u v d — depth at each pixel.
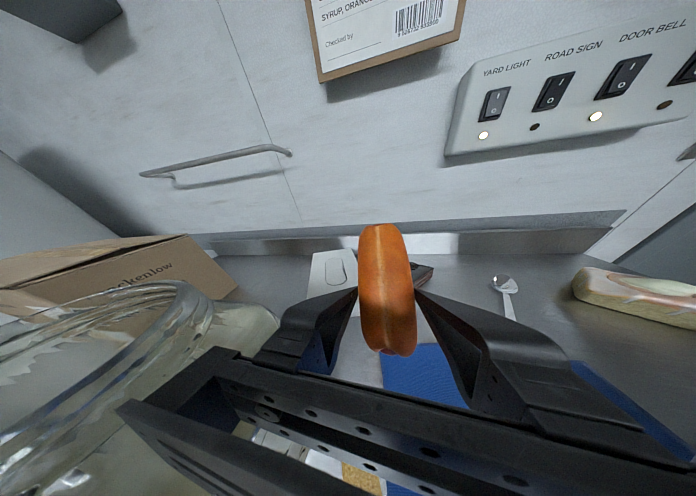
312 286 0.299
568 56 0.201
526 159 0.307
